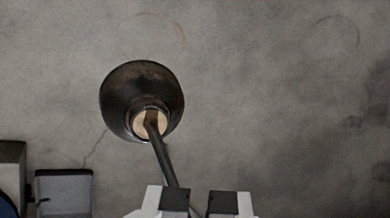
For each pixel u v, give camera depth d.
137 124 0.216
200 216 2.020
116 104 0.224
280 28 1.574
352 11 1.625
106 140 1.625
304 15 1.573
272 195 2.088
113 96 0.225
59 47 1.373
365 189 2.284
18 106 1.444
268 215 2.166
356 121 1.970
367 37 1.716
